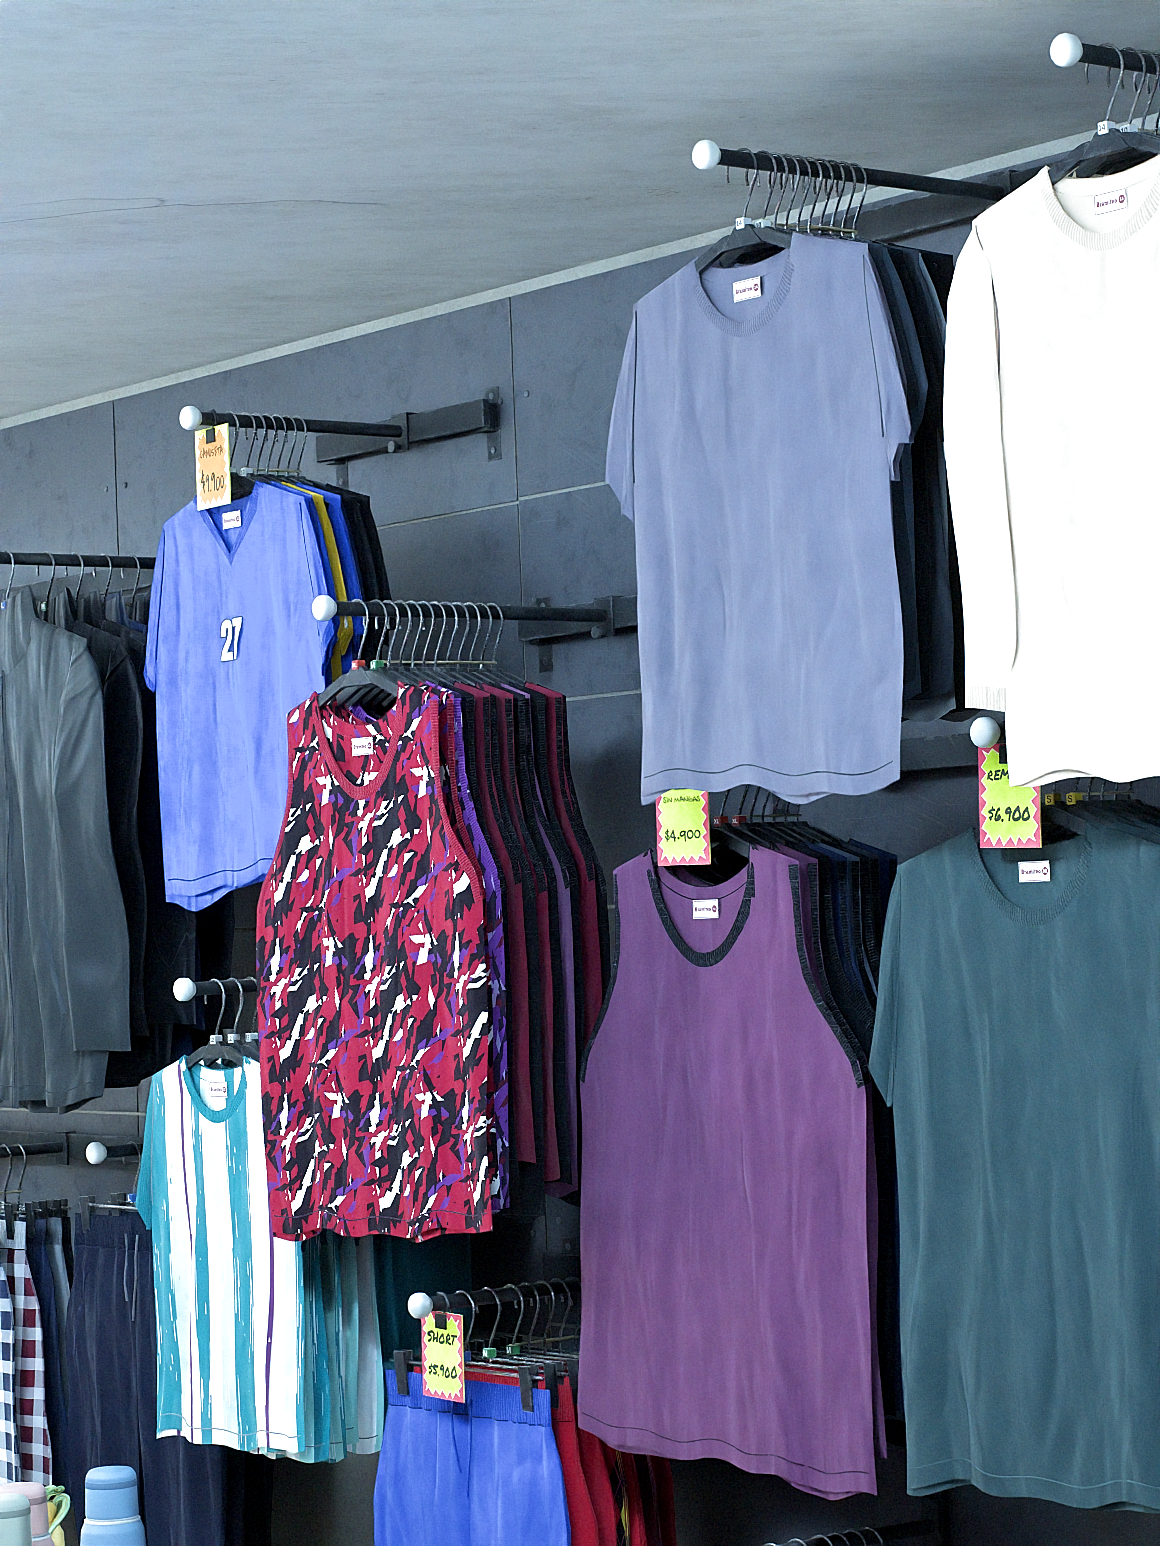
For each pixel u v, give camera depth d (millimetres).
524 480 5064
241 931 5644
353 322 5360
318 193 4400
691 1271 4304
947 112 4084
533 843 4562
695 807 4253
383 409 5330
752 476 4007
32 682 5364
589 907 4566
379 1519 4789
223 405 5669
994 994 3906
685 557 4091
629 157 4261
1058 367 3644
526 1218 4523
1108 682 3598
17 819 5419
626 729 4891
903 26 3673
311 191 4386
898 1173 4036
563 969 4542
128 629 5398
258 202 4440
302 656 4910
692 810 4257
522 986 4495
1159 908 3718
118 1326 5478
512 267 4956
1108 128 3584
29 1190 6167
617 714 4906
